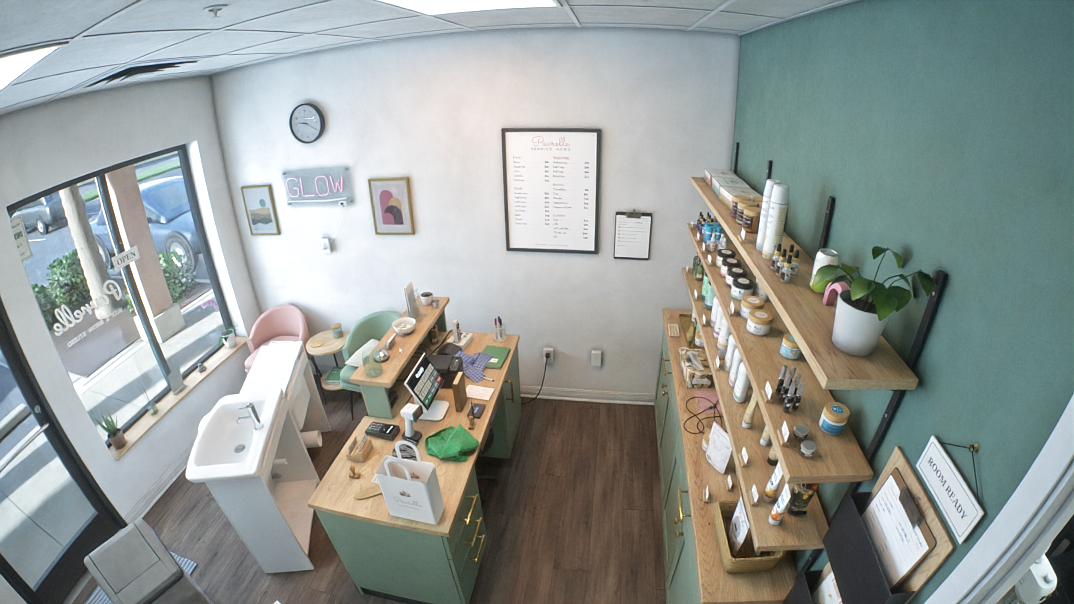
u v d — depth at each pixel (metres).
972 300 0.687
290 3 1.155
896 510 0.827
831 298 1.133
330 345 3.269
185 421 2.745
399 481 1.570
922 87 0.808
